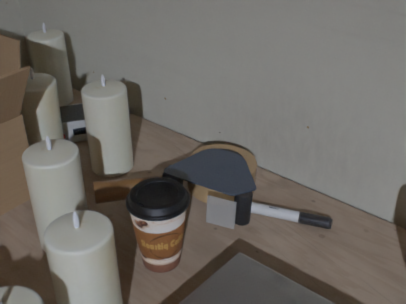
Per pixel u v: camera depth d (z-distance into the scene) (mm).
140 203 714
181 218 725
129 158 975
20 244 824
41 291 742
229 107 1001
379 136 821
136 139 1084
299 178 959
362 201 890
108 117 911
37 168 721
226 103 1002
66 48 1268
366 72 792
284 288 674
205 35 968
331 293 730
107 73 1203
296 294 665
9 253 808
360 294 727
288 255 793
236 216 845
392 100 783
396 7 725
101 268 602
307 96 877
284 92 904
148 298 728
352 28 779
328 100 854
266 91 929
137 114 1192
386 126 806
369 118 819
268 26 872
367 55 780
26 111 941
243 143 1015
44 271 775
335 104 849
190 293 734
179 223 726
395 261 779
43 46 1132
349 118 842
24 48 1377
